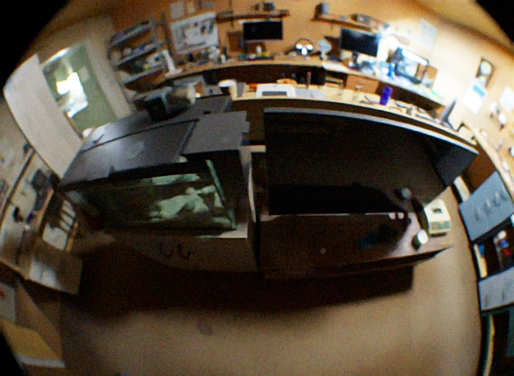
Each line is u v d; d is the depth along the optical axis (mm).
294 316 1065
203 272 1215
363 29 1445
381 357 854
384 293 1103
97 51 921
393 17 1067
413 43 1351
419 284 1103
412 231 841
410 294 1073
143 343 897
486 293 778
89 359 663
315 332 1003
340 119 384
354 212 815
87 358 660
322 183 618
